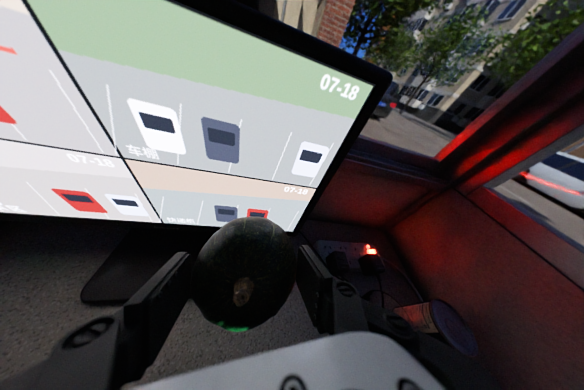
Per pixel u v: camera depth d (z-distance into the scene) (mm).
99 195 157
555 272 209
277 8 3041
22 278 201
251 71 94
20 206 158
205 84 97
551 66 217
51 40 78
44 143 114
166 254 257
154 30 78
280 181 166
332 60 95
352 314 57
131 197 163
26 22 73
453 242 320
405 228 427
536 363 211
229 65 91
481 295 270
